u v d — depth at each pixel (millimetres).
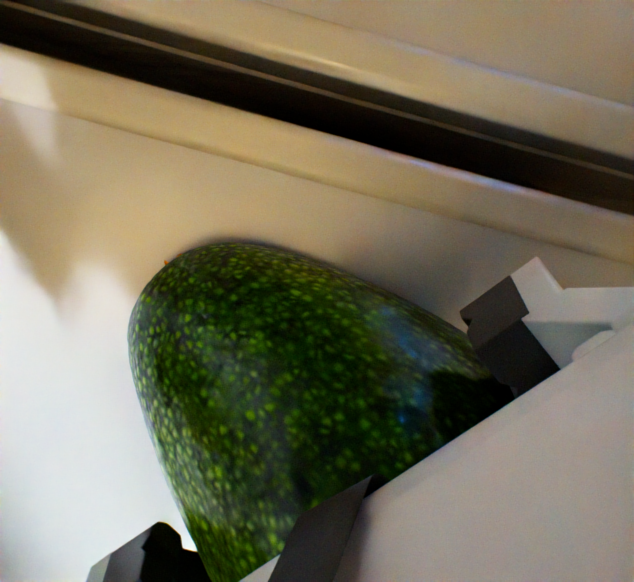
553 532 82
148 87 194
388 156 200
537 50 202
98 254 196
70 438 198
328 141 198
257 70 218
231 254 169
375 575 93
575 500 83
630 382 90
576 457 87
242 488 146
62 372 197
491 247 204
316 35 196
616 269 207
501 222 203
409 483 102
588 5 202
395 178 200
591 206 206
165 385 160
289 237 199
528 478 89
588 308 122
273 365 150
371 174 199
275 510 143
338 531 100
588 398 92
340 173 198
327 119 272
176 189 196
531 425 95
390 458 139
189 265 169
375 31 198
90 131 194
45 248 194
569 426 91
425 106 205
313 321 154
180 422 157
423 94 199
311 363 149
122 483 200
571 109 202
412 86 199
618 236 206
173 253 197
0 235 193
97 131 194
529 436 94
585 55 203
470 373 152
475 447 99
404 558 92
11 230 193
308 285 161
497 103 201
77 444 198
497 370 137
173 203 196
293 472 142
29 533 199
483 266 204
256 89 249
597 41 203
